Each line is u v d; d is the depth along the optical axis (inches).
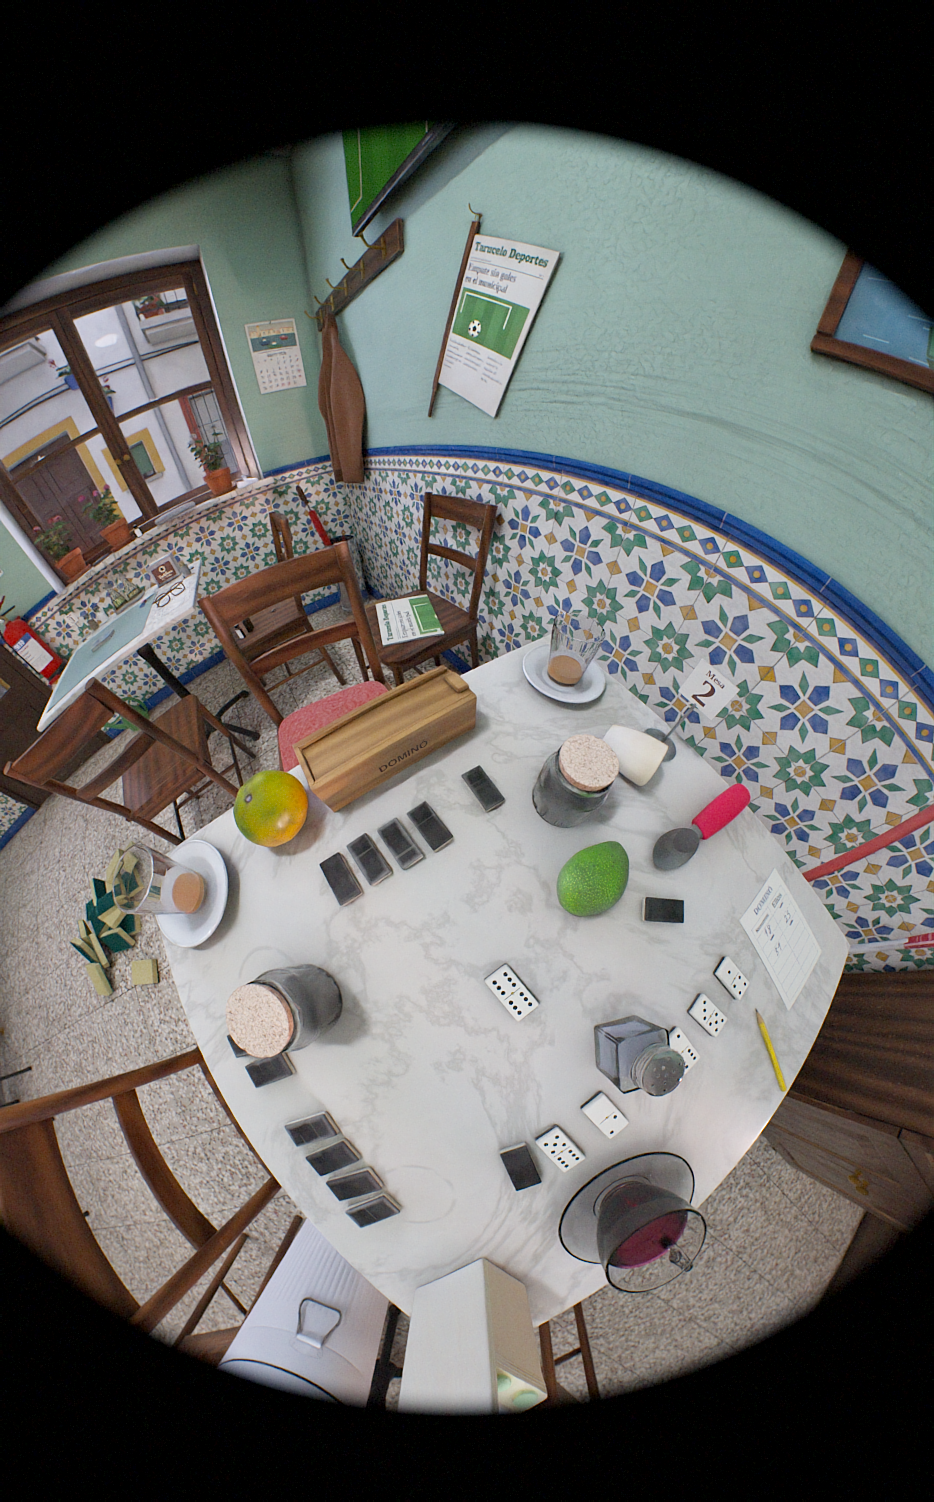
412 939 9.25
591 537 20.84
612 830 11.20
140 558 32.80
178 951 8.12
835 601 8.38
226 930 8.88
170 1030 22.97
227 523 40.69
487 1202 4.00
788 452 5.81
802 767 14.93
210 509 36.19
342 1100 6.09
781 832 18.34
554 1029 7.57
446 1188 4.36
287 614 40.21
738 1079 5.36
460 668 56.22
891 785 8.57
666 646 21.44
